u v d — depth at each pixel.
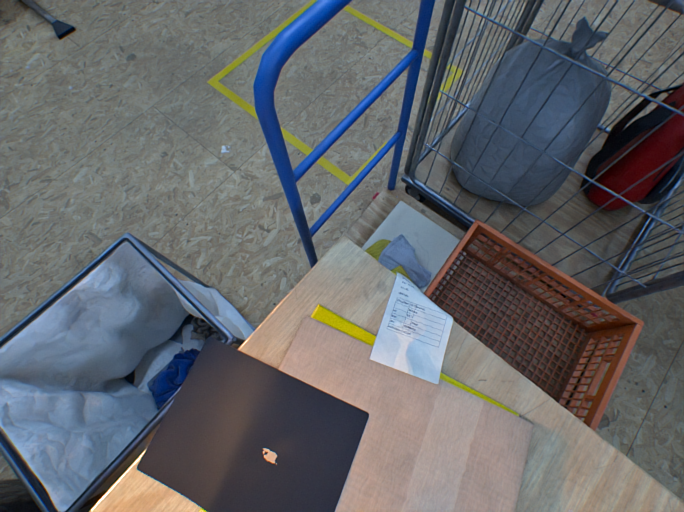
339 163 1.544
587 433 0.374
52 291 1.354
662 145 0.987
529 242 1.212
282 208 1.468
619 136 1.070
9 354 0.780
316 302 0.430
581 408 0.898
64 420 0.849
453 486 0.351
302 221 0.771
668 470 1.111
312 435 0.367
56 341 0.835
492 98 0.982
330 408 0.379
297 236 1.420
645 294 0.937
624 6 1.868
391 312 0.423
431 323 0.418
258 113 0.460
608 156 1.104
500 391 0.390
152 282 1.067
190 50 1.813
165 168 1.551
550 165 0.968
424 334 0.413
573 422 0.378
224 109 1.667
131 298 0.964
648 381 1.203
